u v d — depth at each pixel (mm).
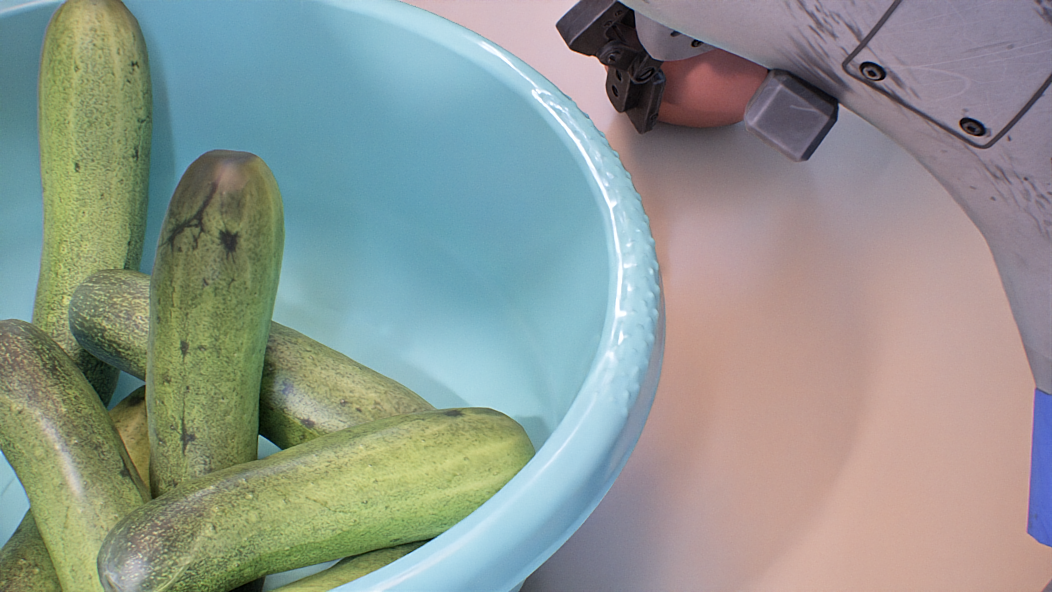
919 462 1026
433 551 802
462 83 988
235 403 931
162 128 1043
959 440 1035
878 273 1106
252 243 921
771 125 403
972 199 410
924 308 1090
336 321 1064
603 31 1074
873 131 1174
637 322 877
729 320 1085
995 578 982
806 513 1007
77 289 984
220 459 931
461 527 810
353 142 1031
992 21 371
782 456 1029
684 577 983
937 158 405
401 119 1014
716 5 391
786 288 1099
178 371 925
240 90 1034
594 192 926
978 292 1097
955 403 1050
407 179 1025
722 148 1165
